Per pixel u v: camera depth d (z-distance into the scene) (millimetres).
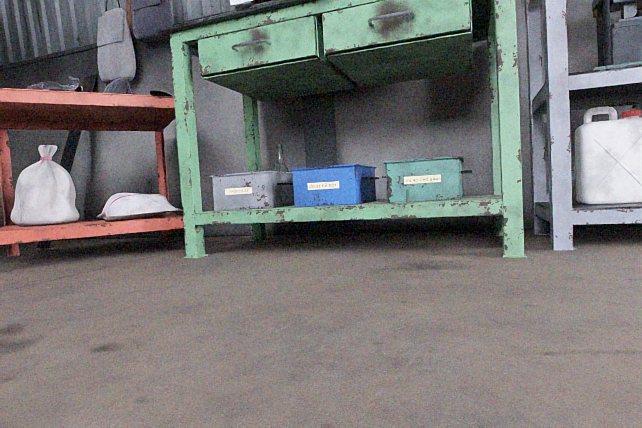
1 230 1437
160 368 525
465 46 1263
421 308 718
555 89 1178
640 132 1215
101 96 1510
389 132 1914
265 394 441
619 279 830
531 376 445
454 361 495
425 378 456
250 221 1404
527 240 1438
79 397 456
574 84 1166
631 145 1225
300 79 1531
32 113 1743
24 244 2460
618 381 421
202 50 1419
